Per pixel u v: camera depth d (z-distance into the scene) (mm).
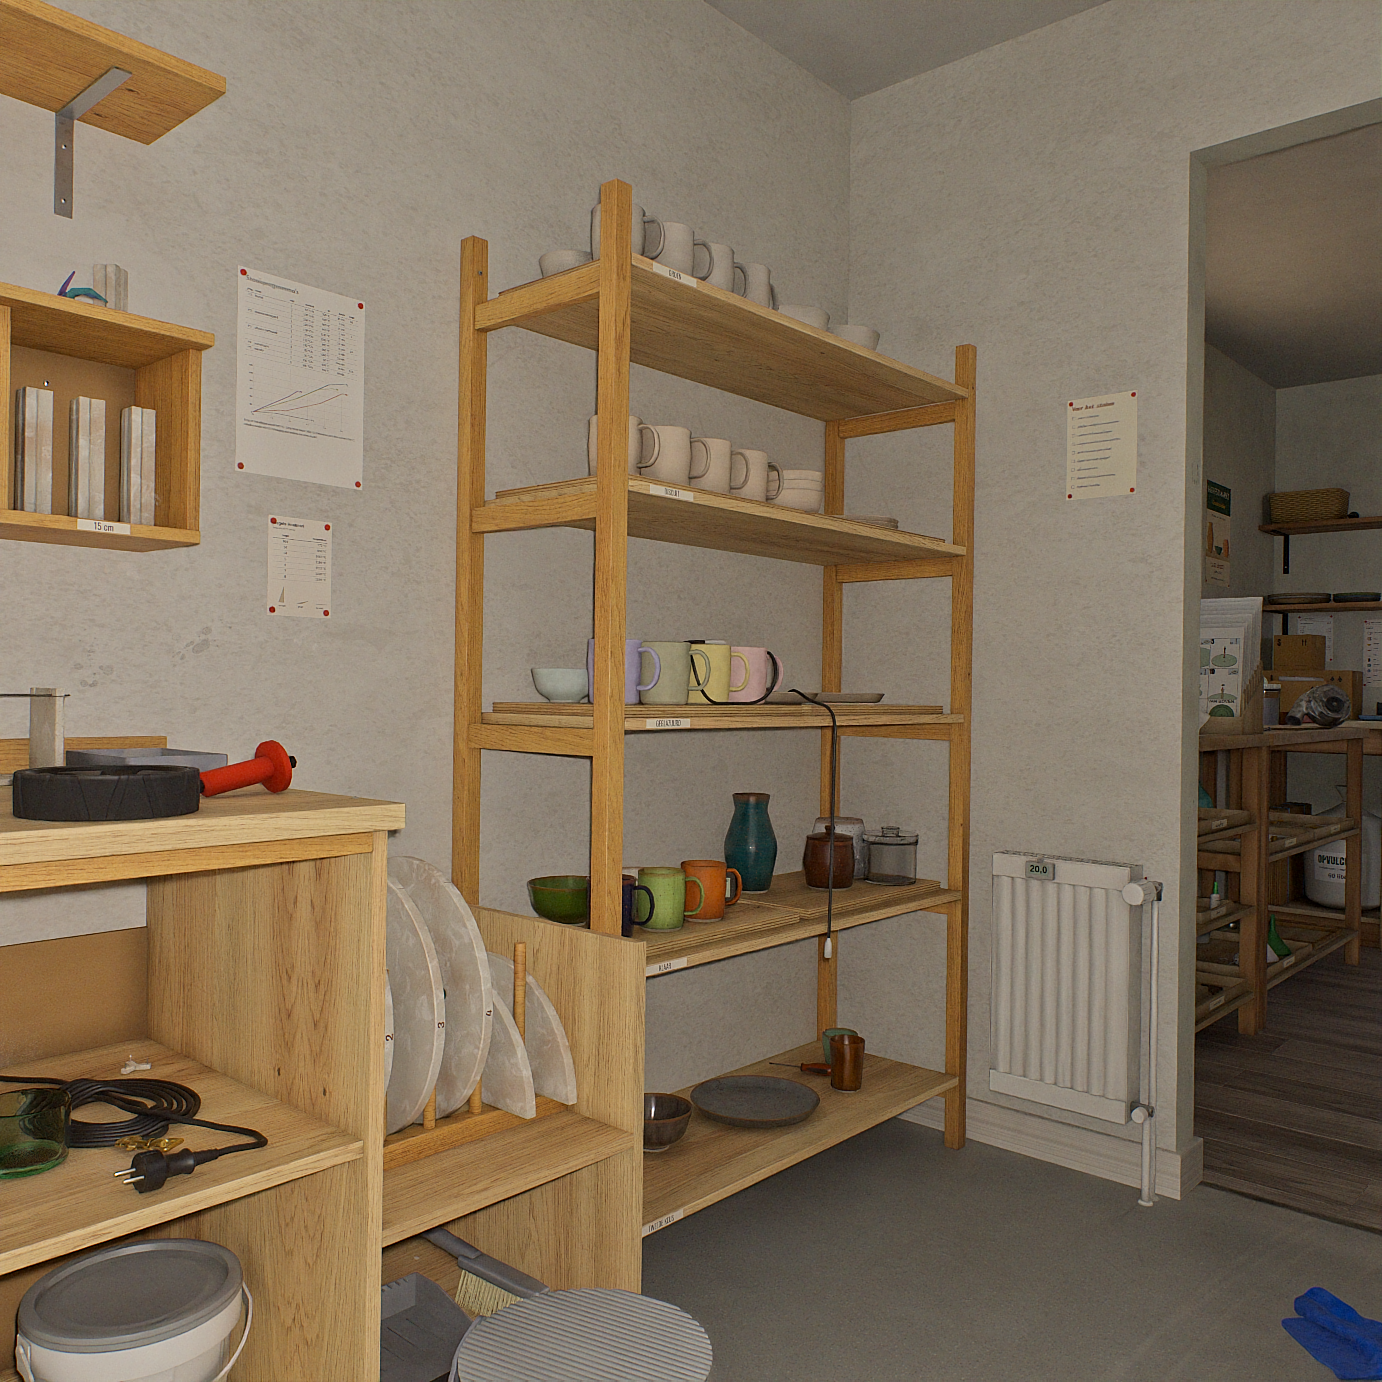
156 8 1611
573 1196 1622
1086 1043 2343
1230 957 3843
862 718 2242
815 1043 2757
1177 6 2341
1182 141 2332
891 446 2773
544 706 1918
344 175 1830
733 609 2546
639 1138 1553
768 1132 2196
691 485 2063
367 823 1206
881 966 2777
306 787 1792
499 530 1940
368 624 1870
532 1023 1610
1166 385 2348
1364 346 4784
